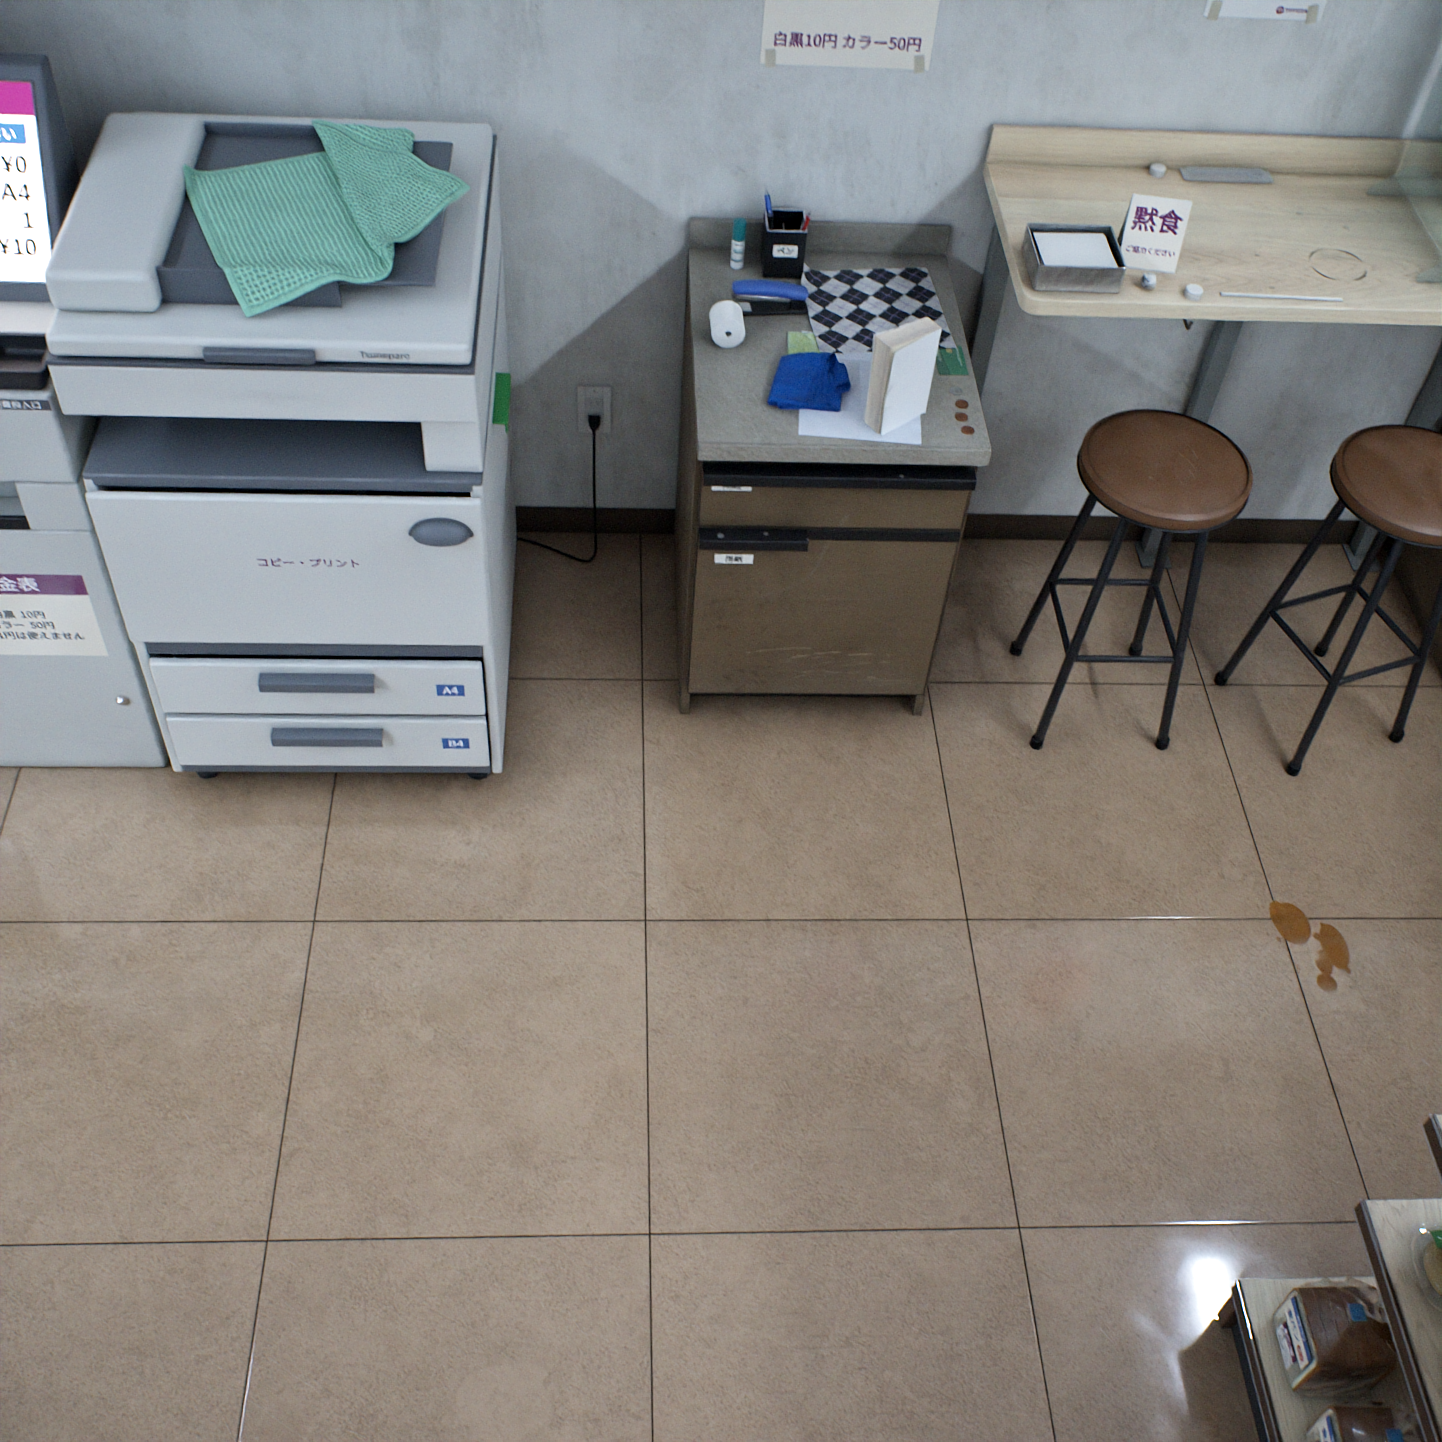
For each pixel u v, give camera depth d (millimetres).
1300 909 3089
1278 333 3331
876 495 2867
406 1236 2559
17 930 2883
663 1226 2596
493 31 2779
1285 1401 2326
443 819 3103
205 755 3013
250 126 2636
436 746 3023
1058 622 3224
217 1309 2466
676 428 3447
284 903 2955
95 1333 2432
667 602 3527
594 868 3049
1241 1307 2421
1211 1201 2683
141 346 2354
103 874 2972
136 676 2945
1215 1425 2445
